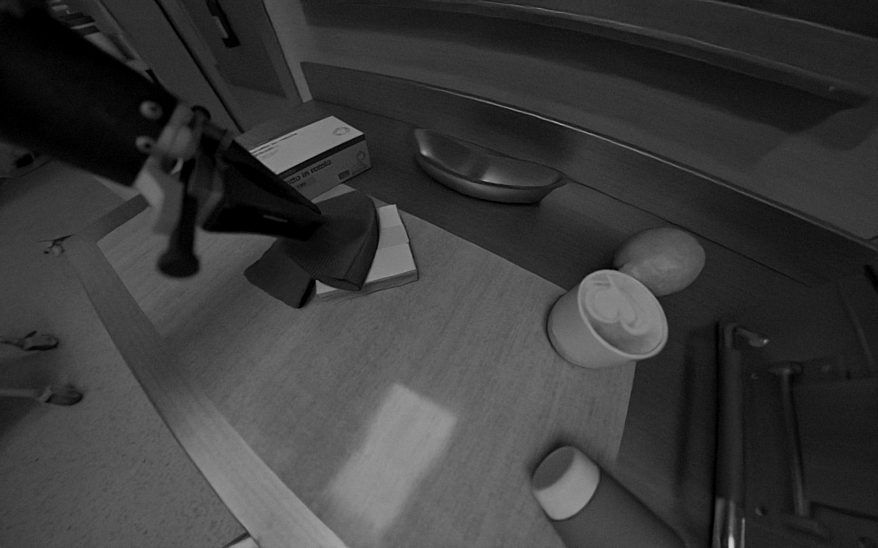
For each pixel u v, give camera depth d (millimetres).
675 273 185
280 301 233
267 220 154
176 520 722
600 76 241
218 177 109
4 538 649
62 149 71
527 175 306
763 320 176
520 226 289
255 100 2657
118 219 302
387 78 374
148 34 781
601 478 122
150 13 756
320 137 298
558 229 288
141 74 83
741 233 256
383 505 150
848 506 87
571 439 171
